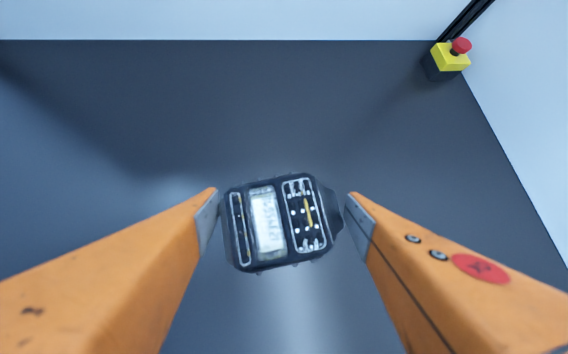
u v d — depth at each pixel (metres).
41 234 0.317
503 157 0.478
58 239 0.318
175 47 0.465
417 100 0.503
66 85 0.403
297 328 0.319
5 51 0.410
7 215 0.320
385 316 0.339
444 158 0.457
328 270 0.352
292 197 0.083
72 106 0.390
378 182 0.418
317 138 0.434
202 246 0.078
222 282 0.326
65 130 0.374
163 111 0.410
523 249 0.409
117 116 0.395
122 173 0.362
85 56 0.429
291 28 0.489
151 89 0.423
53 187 0.341
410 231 0.064
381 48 0.548
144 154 0.377
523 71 0.438
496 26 0.474
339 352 0.315
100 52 0.437
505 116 0.475
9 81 0.391
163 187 0.363
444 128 0.485
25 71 0.402
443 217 0.410
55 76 0.406
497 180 0.455
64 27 0.415
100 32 0.434
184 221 0.067
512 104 0.461
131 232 0.059
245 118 0.428
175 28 0.449
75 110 0.389
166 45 0.464
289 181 0.084
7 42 0.417
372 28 0.521
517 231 0.420
